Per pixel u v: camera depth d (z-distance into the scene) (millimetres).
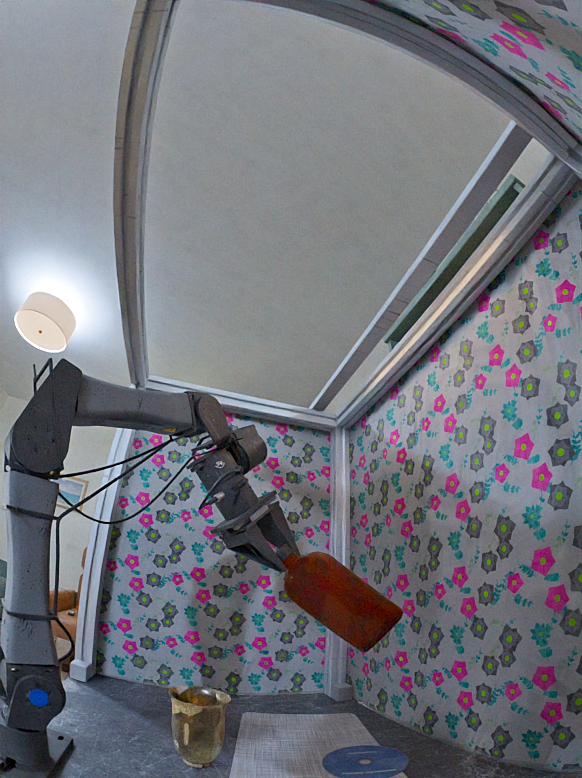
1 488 2643
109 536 614
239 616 632
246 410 867
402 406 695
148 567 626
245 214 1450
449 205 1307
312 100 959
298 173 1258
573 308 310
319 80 880
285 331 2162
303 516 806
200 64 803
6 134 842
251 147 1152
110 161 1140
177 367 2552
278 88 917
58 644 947
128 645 516
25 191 1167
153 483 726
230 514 463
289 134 1098
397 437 685
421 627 443
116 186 355
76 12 433
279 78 878
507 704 223
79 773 123
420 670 398
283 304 1960
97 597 518
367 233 1508
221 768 222
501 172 337
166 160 1180
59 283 1772
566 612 225
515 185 675
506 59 146
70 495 2955
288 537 485
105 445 3387
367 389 774
